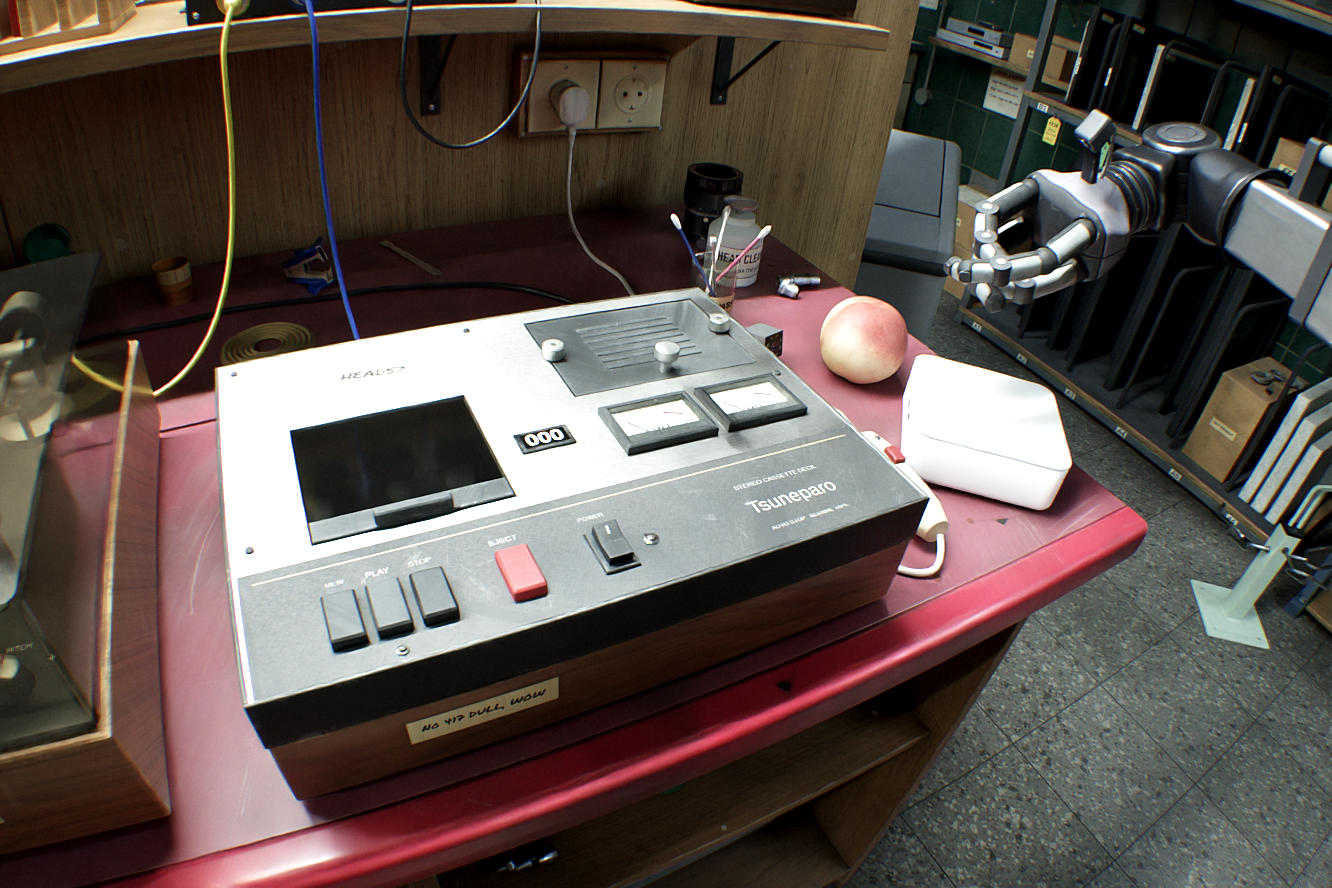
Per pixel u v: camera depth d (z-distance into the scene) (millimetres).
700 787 770
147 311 672
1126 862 1163
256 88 684
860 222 1210
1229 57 2071
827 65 999
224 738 350
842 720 854
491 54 788
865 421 652
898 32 1015
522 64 787
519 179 899
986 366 2555
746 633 420
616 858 696
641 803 747
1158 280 2134
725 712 410
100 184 651
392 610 315
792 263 905
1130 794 1279
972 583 510
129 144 646
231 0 408
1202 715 1438
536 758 374
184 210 717
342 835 323
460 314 719
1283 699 1481
